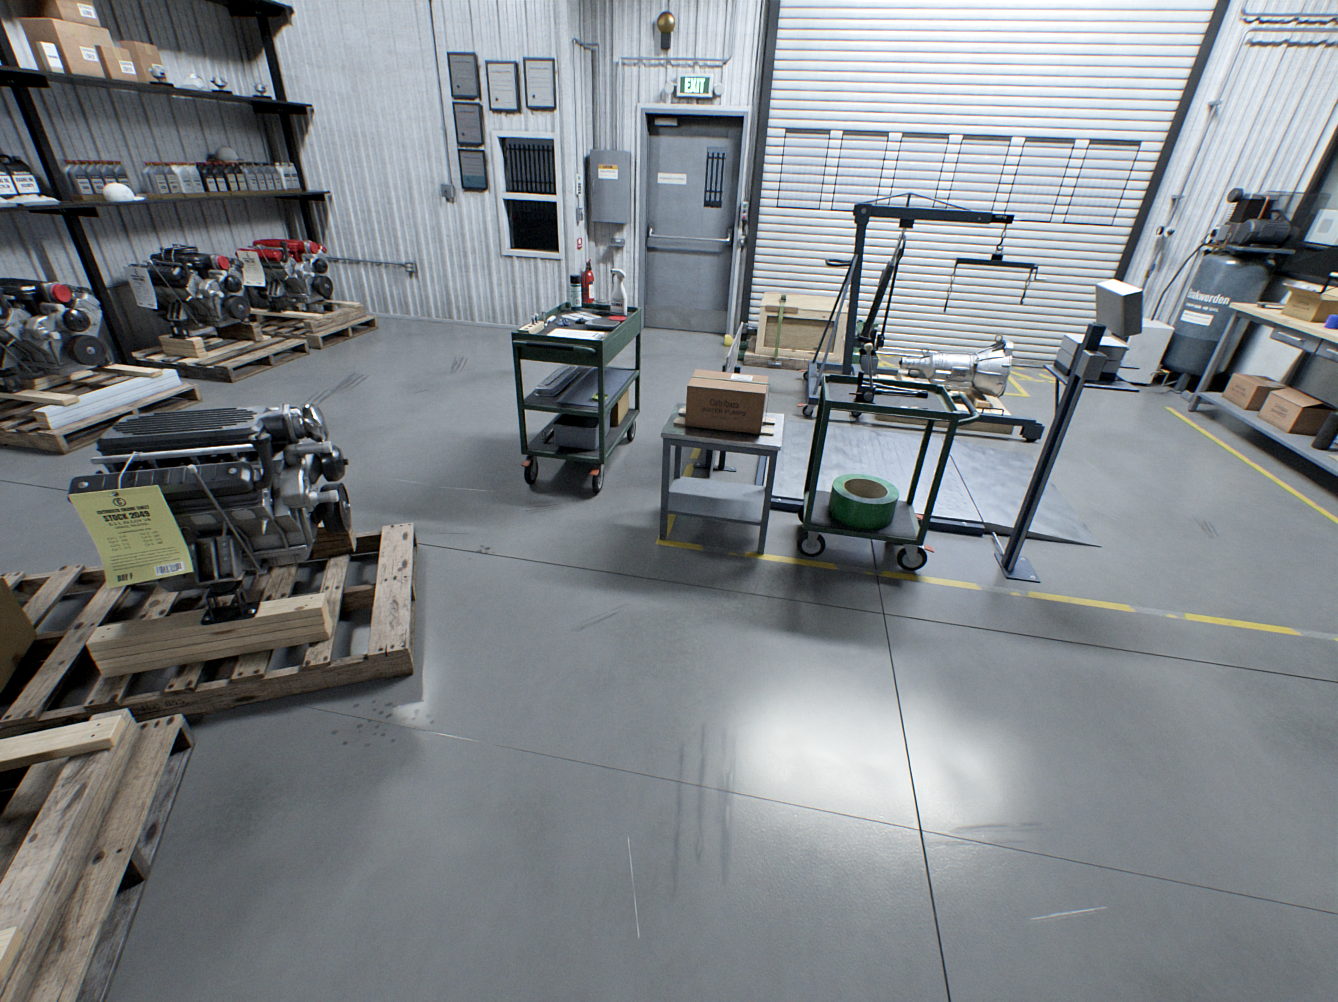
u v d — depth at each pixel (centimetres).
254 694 210.7
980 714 222.8
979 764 203.9
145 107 516.2
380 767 194.0
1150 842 182.2
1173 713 226.9
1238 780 202.5
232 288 500.0
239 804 181.3
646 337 676.2
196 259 488.1
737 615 266.2
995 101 538.1
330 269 694.2
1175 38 496.9
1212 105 517.1
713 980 147.0
